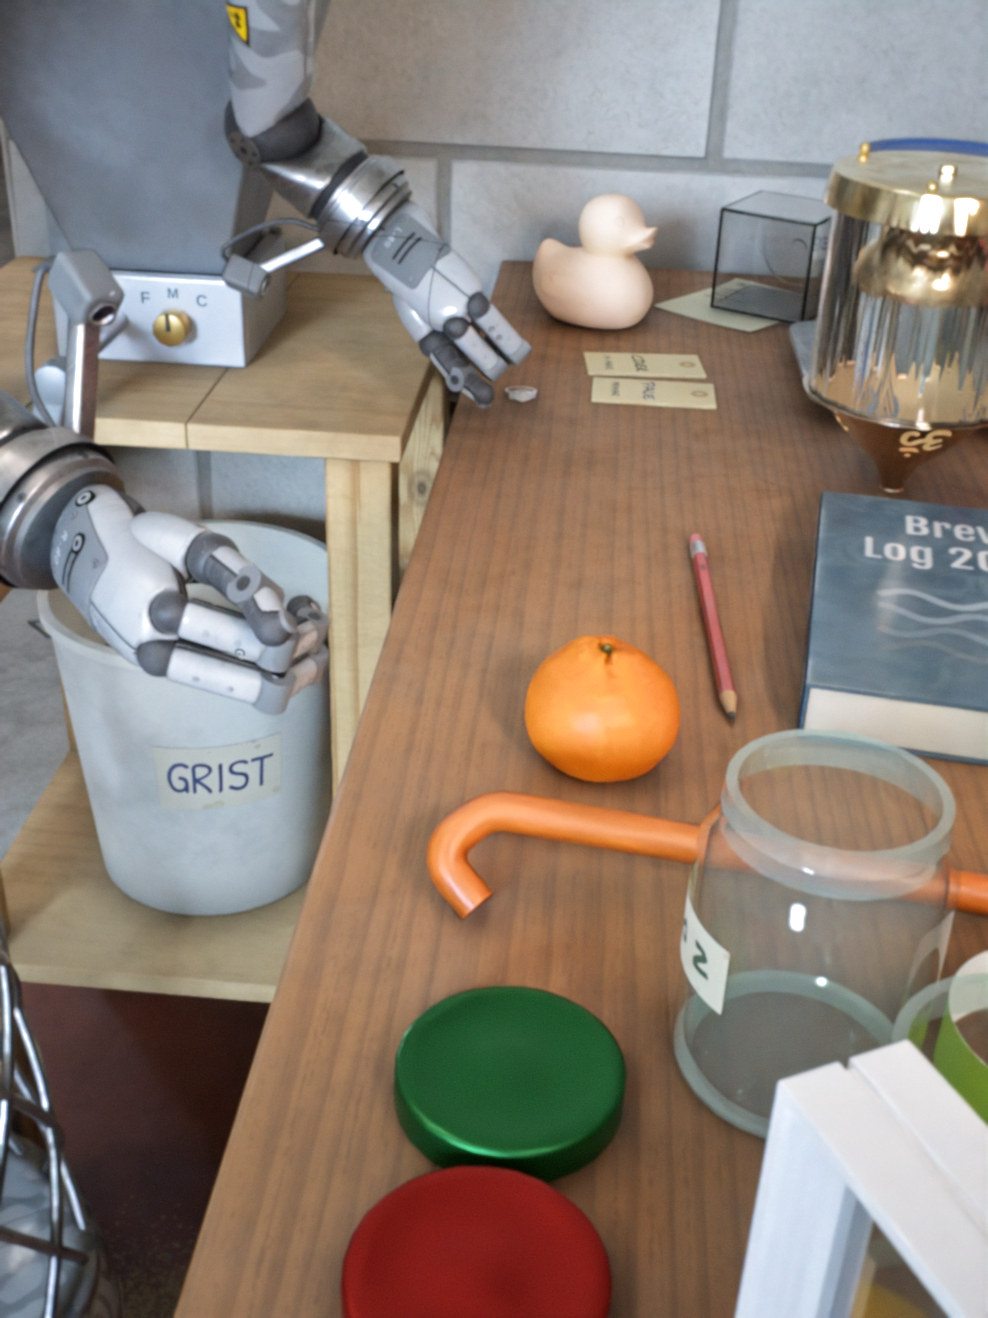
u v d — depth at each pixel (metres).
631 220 1.046
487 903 0.507
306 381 1.023
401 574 1.349
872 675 0.599
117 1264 1.327
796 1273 0.228
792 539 0.775
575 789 0.568
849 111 1.190
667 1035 0.454
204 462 1.395
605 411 0.933
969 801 0.570
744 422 0.925
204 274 1.076
